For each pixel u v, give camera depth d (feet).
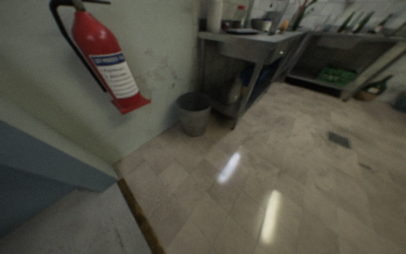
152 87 2.714
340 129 4.374
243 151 3.470
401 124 4.748
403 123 4.804
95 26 1.262
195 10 2.522
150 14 1.952
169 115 3.748
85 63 1.439
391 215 2.431
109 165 2.844
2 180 1.634
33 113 1.533
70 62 1.549
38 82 1.434
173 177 2.830
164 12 2.097
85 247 1.934
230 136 3.895
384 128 4.518
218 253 1.942
